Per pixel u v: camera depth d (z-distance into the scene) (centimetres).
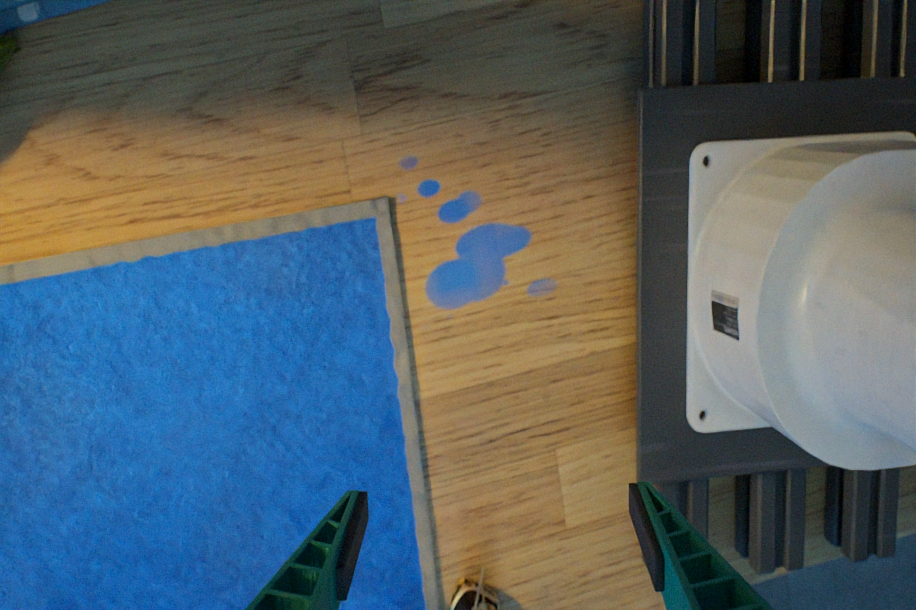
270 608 15.9
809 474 52.2
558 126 46.5
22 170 42.2
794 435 39.1
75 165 42.6
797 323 38.0
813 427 39.2
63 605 45.4
